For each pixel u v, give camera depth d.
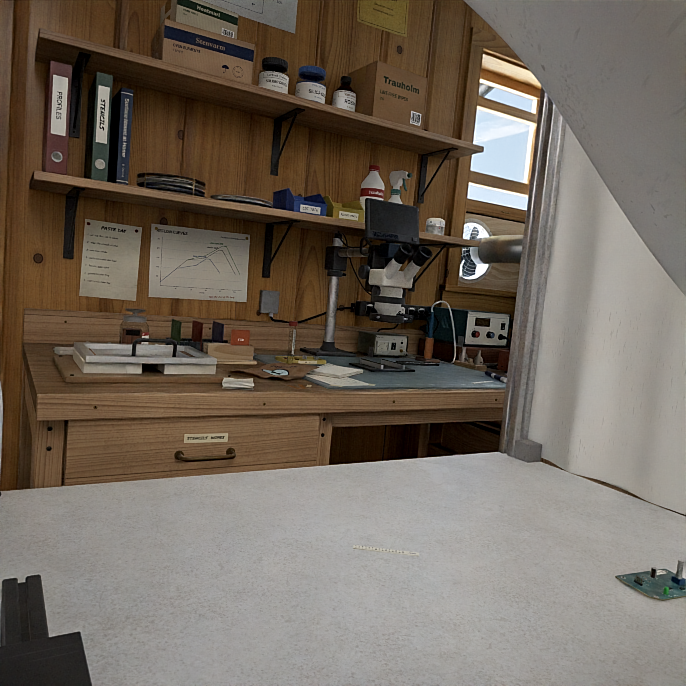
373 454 2.204
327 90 1.933
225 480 0.905
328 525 0.770
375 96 1.813
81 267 1.636
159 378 1.173
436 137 1.924
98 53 1.423
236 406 1.147
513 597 0.626
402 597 0.605
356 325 2.099
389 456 2.242
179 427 1.107
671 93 0.178
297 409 1.213
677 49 0.173
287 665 0.480
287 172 1.900
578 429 1.114
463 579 0.656
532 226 1.181
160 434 1.091
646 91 0.182
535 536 0.797
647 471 0.998
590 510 0.921
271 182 1.877
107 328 1.671
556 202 1.171
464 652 0.520
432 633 0.545
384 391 1.325
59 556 0.624
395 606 0.586
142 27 1.639
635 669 0.518
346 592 0.604
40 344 1.565
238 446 1.170
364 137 1.977
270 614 0.552
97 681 0.441
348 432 2.141
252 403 1.163
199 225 1.783
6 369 1.583
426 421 1.436
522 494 0.969
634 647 0.552
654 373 0.999
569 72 0.200
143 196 1.490
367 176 1.927
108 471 1.054
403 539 0.748
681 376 0.952
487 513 0.867
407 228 1.672
